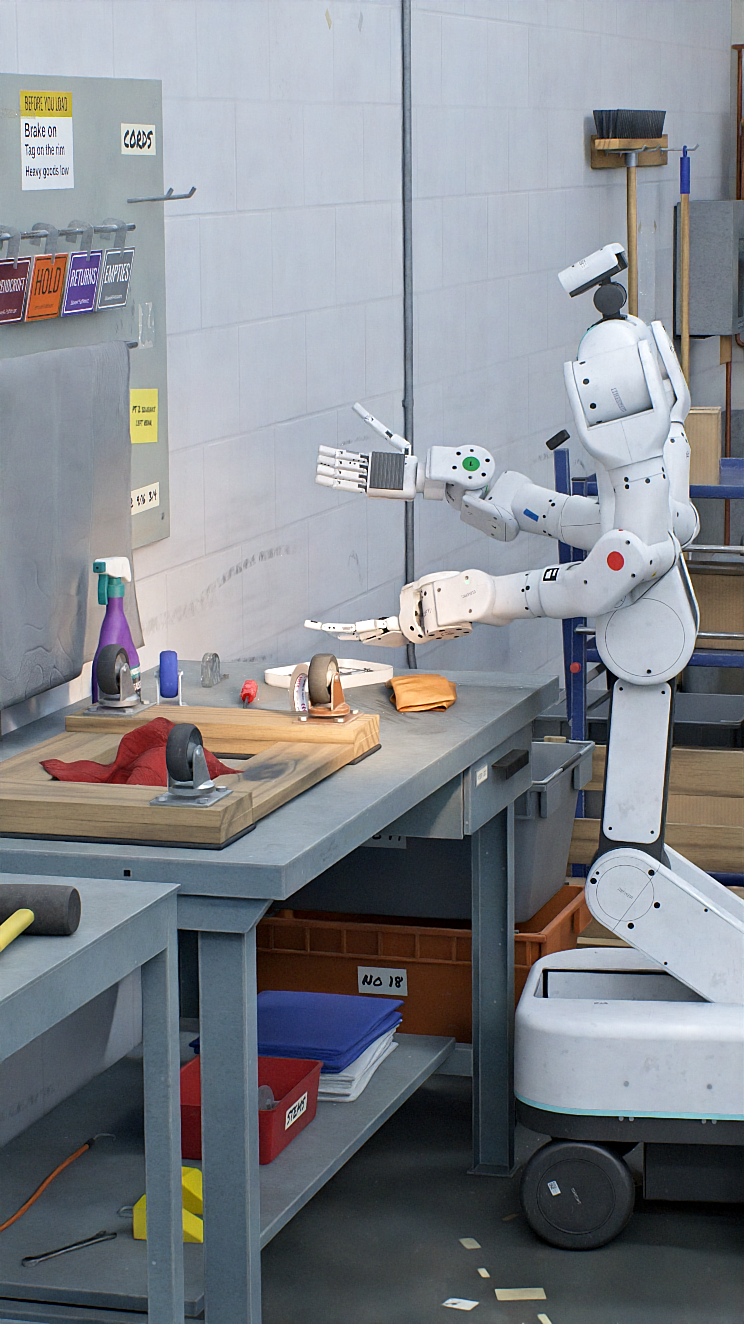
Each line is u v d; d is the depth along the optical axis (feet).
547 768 19.550
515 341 26.123
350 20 21.483
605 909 17.107
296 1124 16.282
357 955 18.762
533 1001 17.145
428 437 23.722
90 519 16.510
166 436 18.246
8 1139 16.549
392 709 16.893
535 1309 16.108
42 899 12.064
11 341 16.062
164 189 18.215
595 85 28.552
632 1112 16.710
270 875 13.313
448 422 24.242
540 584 16.474
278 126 20.118
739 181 34.792
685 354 31.290
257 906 13.397
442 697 16.819
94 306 17.115
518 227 26.077
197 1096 16.684
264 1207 15.268
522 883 18.526
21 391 15.672
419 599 17.060
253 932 13.648
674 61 31.858
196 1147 15.954
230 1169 13.727
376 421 18.167
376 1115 16.691
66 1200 15.394
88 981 12.065
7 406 15.556
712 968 17.077
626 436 16.045
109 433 16.773
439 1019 18.790
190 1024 18.442
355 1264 16.775
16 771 14.808
